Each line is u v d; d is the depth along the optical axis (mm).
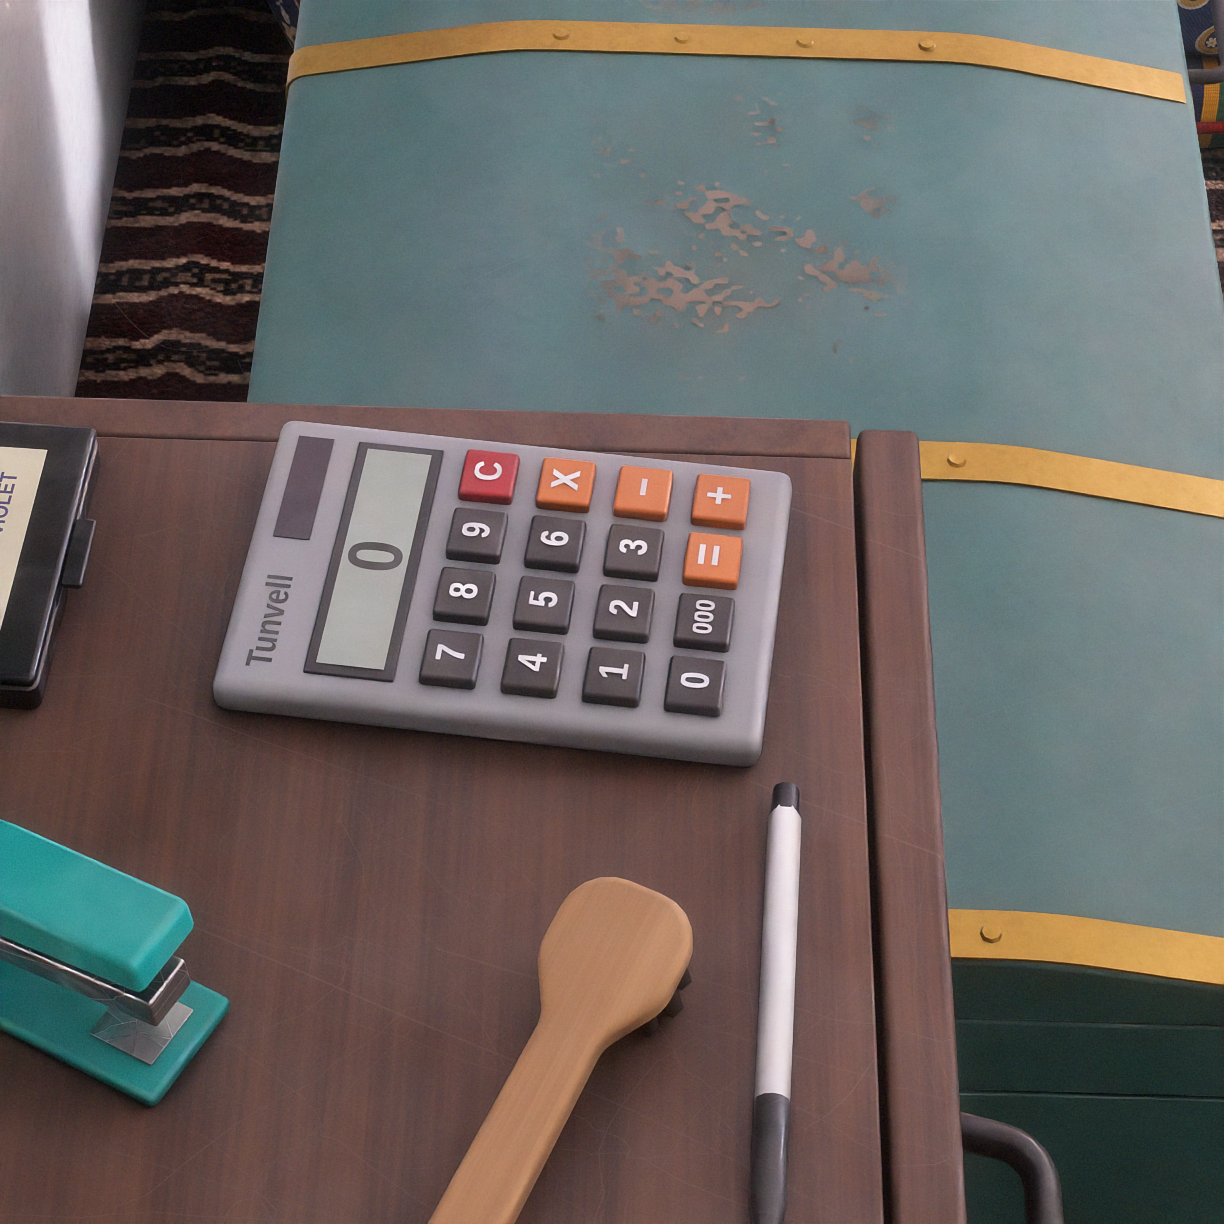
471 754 813
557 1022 732
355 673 812
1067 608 1298
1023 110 1505
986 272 1425
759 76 1510
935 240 1437
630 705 807
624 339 1390
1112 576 1316
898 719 826
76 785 804
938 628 1284
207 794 803
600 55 1518
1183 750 1261
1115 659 1286
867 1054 756
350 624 822
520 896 784
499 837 796
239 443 884
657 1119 743
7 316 1701
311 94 1523
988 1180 1300
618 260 1422
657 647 821
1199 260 1462
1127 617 1302
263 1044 754
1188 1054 1223
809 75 1511
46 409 891
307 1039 755
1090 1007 1199
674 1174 733
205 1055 752
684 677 810
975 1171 1295
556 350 1385
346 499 852
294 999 763
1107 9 1572
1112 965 1181
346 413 892
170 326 1965
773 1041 749
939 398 1371
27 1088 744
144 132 2084
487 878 787
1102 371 1397
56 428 866
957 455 1343
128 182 2052
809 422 894
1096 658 1284
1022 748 1245
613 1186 731
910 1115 747
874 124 1489
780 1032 751
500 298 1407
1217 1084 1240
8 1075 747
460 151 1476
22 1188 727
